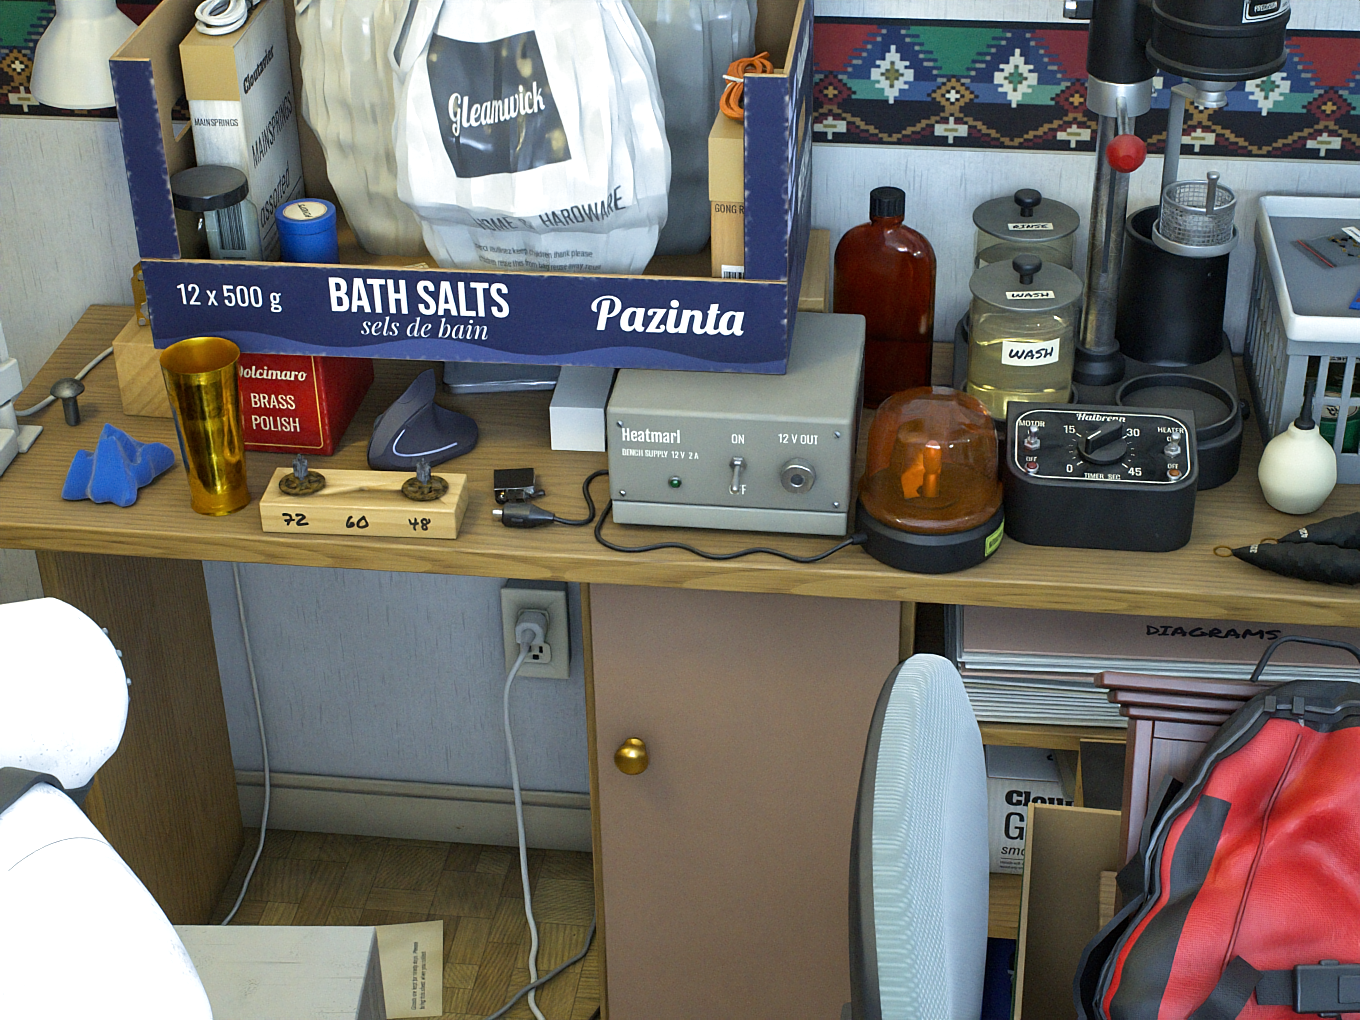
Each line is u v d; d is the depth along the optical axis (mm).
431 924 2556
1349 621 1839
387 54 1881
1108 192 1958
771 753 2055
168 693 2390
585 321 1909
